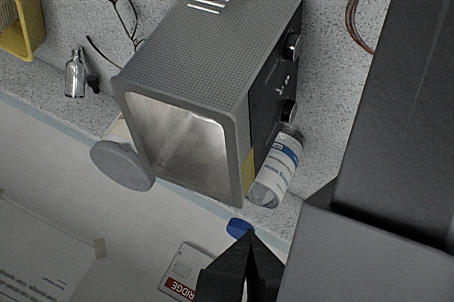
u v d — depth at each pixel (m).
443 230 0.052
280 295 0.056
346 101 0.631
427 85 0.051
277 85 0.545
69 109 0.872
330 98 0.640
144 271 0.785
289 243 0.831
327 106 0.654
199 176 0.586
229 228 0.651
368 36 0.538
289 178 0.694
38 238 0.778
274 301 0.200
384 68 0.053
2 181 0.814
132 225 0.818
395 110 0.053
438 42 0.051
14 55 0.828
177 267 0.785
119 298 0.758
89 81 0.850
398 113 0.052
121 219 0.819
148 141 0.564
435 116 0.051
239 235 0.653
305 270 0.054
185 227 0.834
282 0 0.528
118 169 0.711
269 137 0.588
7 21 0.797
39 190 0.818
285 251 0.848
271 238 0.855
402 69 0.052
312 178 0.809
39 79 0.890
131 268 0.783
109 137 0.688
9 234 0.773
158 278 0.784
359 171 0.054
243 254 0.241
